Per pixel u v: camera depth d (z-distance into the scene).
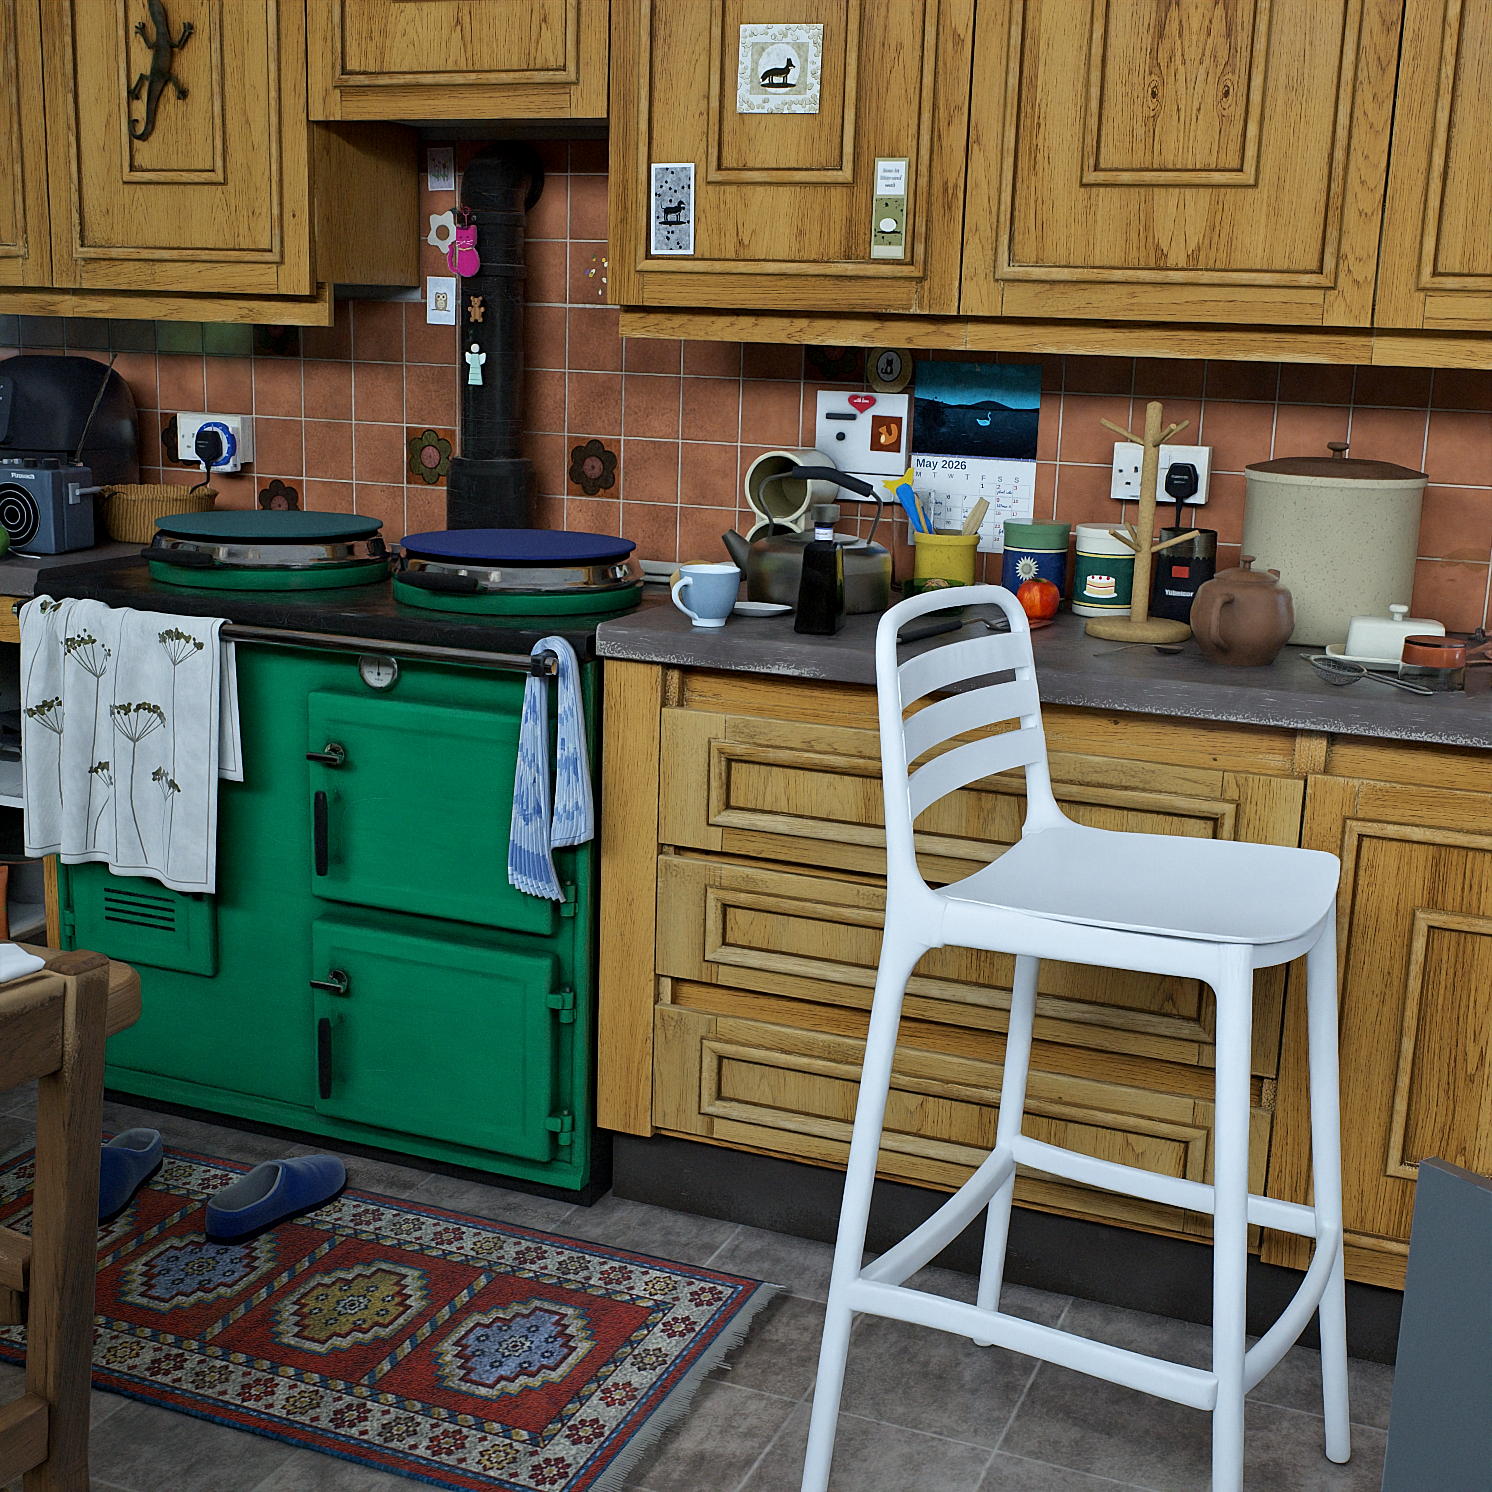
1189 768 2.498
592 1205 3.003
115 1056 3.264
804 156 2.833
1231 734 2.510
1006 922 2.011
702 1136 2.907
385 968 2.977
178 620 2.922
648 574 3.325
